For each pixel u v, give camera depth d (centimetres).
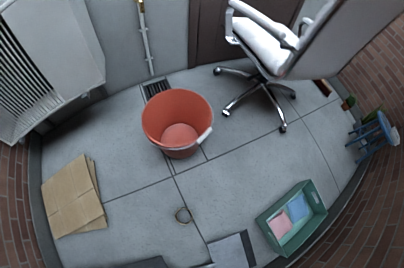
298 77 49.0
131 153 79.5
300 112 101.4
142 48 74.7
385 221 23.5
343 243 36.4
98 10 39.2
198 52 97.0
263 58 54.2
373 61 62.2
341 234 42.8
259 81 90.8
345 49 32.3
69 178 66.6
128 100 93.1
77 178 67.5
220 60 113.0
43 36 20.4
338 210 61.8
